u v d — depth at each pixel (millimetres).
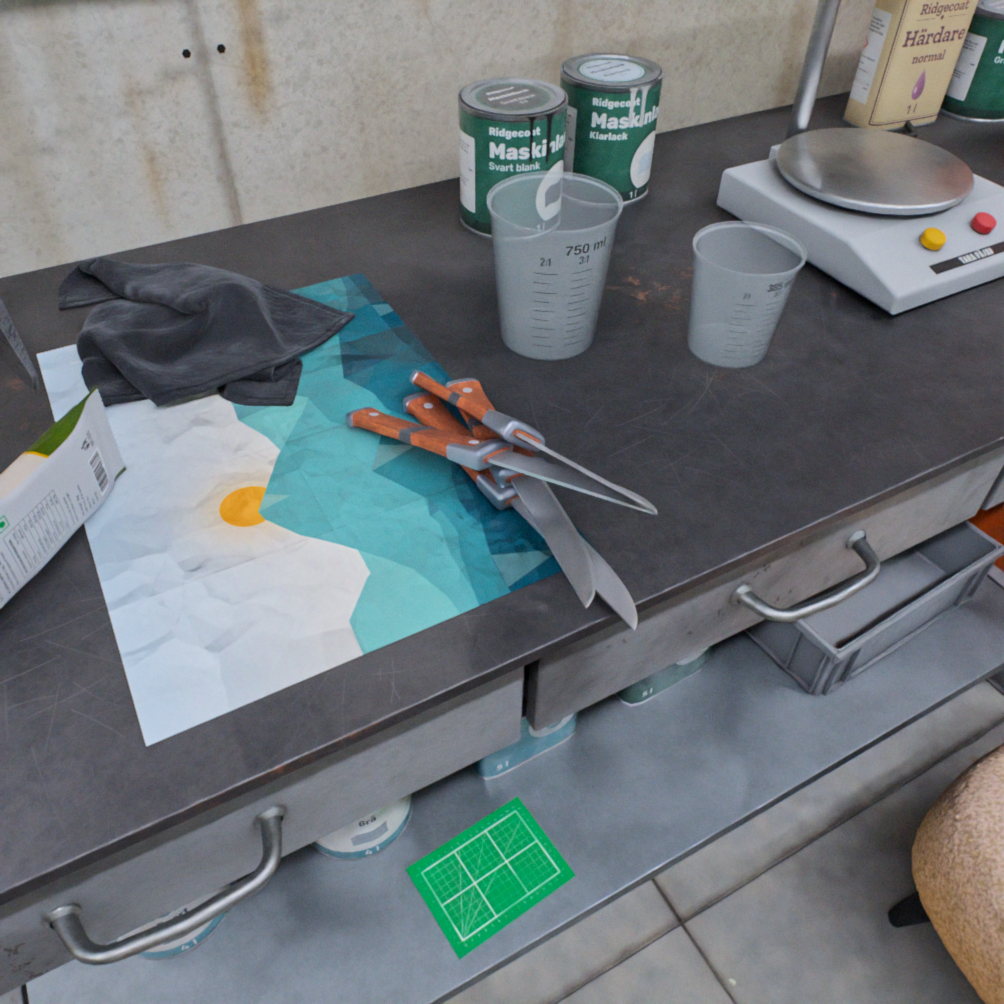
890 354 748
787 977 1212
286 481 622
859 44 1174
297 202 923
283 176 898
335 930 1071
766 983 1206
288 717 483
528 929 1074
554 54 962
